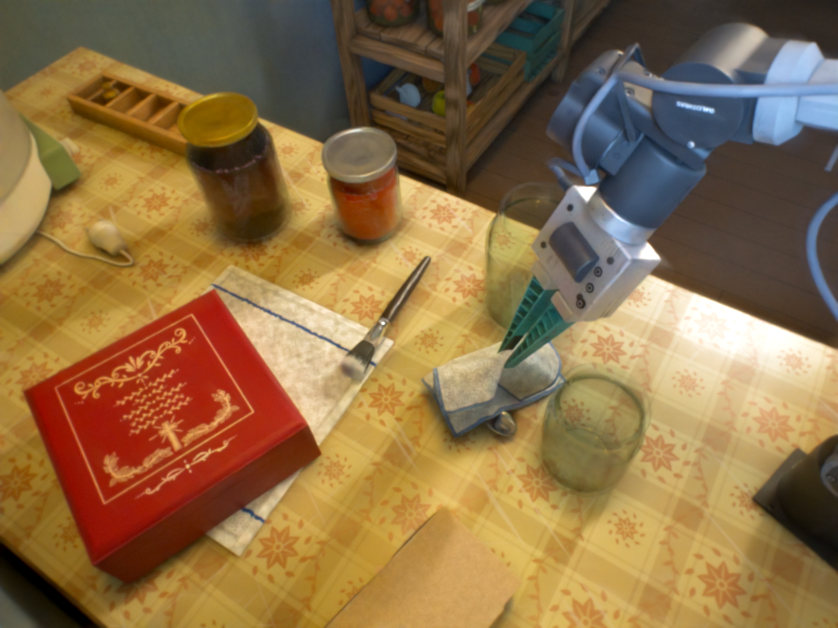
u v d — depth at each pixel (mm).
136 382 590
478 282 752
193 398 578
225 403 573
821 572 546
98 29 1167
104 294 760
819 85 311
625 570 552
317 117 1849
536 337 552
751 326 701
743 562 553
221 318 632
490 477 607
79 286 769
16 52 1061
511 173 2067
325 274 767
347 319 720
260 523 583
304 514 591
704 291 1750
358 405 658
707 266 1804
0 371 698
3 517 599
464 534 520
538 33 2020
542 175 2056
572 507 587
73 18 1119
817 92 312
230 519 586
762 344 686
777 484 588
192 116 696
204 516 556
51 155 821
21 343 720
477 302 734
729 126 359
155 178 883
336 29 1701
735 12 2612
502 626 529
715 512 579
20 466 630
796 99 334
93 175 891
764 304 1717
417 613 485
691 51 362
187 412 569
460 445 627
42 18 1074
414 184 858
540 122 2221
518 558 561
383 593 495
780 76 333
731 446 617
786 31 2515
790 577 544
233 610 543
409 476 610
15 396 678
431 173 1921
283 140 924
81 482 533
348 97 1875
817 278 452
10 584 568
